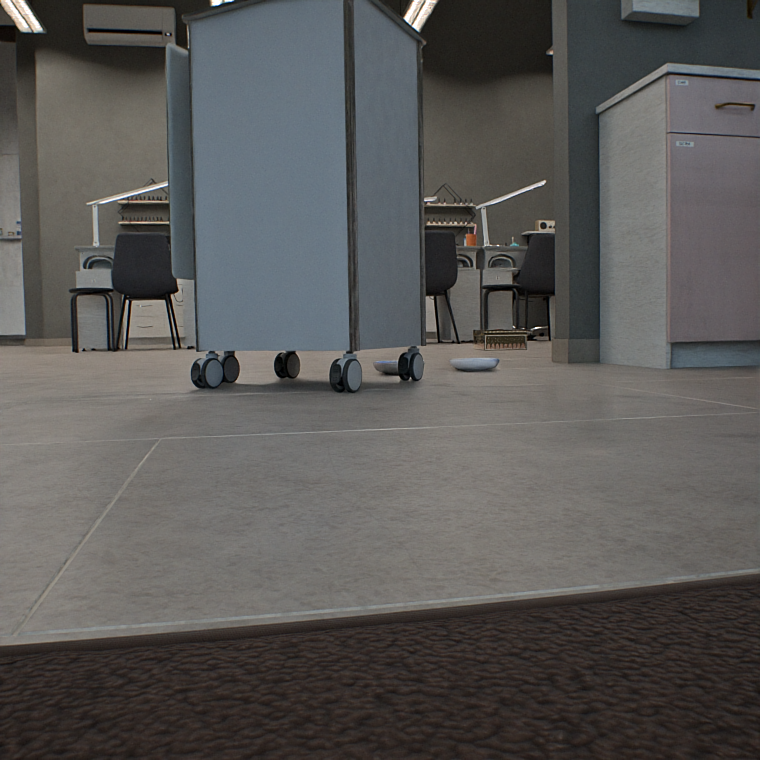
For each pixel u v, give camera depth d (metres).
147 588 0.390
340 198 1.535
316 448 0.843
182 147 1.807
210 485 0.650
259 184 1.624
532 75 8.479
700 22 2.598
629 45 2.553
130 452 0.834
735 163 2.164
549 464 0.722
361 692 0.249
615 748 0.212
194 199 1.706
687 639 0.285
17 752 0.212
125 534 0.495
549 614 0.314
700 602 0.323
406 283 1.790
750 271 2.196
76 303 5.103
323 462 0.755
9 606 0.364
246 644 0.291
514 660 0.272
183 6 7.720
